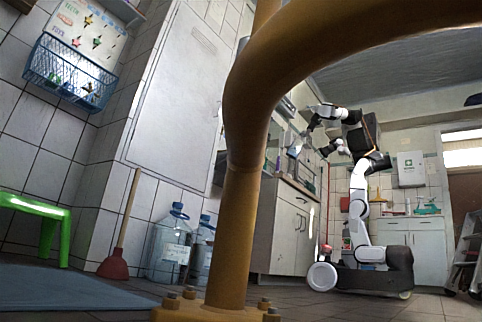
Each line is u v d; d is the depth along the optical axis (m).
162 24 1.409
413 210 3.116
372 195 3.677
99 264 0.996
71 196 1.194
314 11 0.236
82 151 1.264
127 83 1.346
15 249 0.974
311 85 3.963
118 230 1.085
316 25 0.240
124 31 1.507
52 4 1.183
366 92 4.043
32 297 0.422
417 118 3.491
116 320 0.418
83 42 1.297
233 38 1.943
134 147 1.194
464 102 3.402
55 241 1.106
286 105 3.046
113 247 1.055
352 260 2.651
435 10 0.193
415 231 2.886
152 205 1.241
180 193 1.389
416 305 1.246
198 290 1.057
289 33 0.259
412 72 3.477
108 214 1.059
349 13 0.220
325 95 4.273
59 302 0.431
